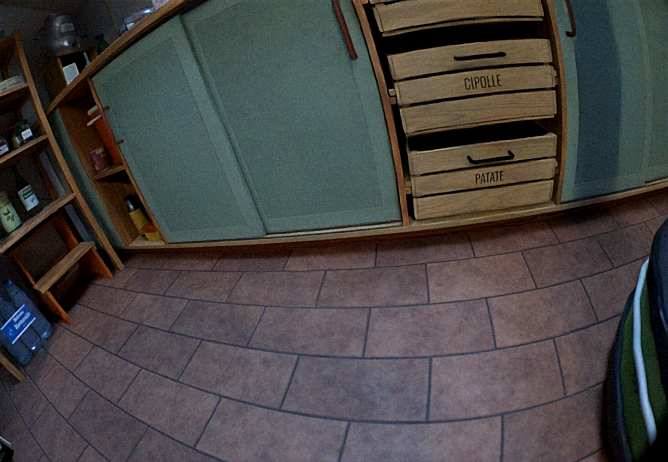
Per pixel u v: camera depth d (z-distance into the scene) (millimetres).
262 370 600
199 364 666
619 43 208
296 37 623
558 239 523
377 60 563
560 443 152
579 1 241
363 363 530
